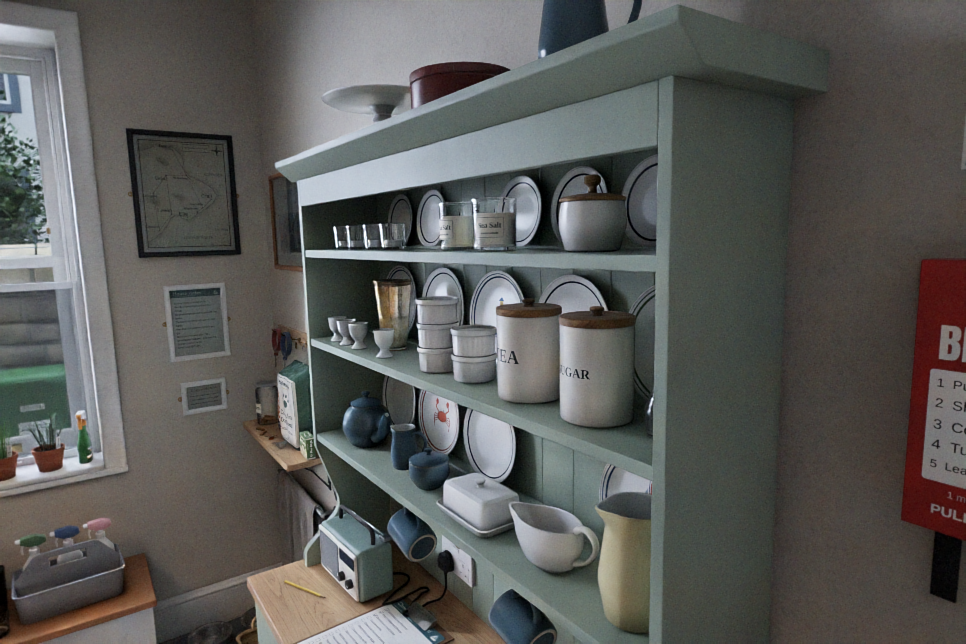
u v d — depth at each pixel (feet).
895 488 2.424
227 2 8.876
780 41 2.202
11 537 8.073
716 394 2.428
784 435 2.787
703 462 2.426
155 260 8.695
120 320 8.526
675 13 1.892
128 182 8.408
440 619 5.004
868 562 2.537
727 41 2.030
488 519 3.698
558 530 3.467
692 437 2.367
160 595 9.199
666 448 2.283
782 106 2.481
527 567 3.347
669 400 2.262
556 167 3.706
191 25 8.645
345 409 5.903
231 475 9.610
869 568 2.536
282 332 9.169
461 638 4.761
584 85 2.366
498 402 3.314
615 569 2.757
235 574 9.808
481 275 4.492
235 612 9.806
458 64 3.464
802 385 2.695
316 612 5.137
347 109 4.849
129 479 8.797
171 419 9.031
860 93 2.388
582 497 3.806
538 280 3.953
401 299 4.814
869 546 2.527
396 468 4.793
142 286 8.636
